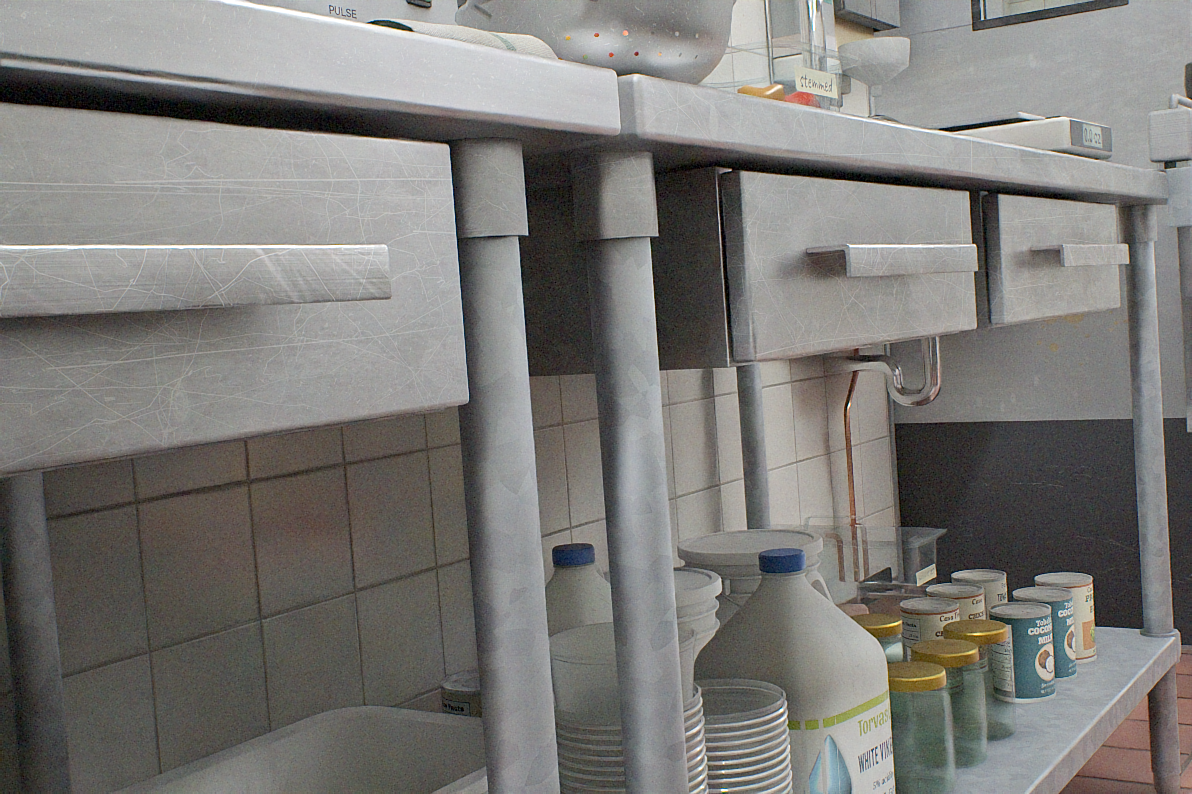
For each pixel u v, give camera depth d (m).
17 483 1.255
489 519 0.785
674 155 0.931
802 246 1.046
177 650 1.497
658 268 1.012
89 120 0.536
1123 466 2.883
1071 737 1.662
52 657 1.276
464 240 0.778
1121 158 2.837
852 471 2.848
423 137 0.751
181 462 1.509
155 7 0.538
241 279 0.551
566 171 0.983
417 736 1.465
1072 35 2.868
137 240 0.553
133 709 1.449
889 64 1.978
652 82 0.838
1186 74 2.109
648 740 0.911
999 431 3.014
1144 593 2.102
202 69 0.556
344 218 0.648
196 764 1.359
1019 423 2.990
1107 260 1.637
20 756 1.274
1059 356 2.936
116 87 0.543
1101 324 2.885
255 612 1.588
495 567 0.787
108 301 0.500
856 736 1.319
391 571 1.775
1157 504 2.079
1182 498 2.827
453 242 0.712
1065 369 2.932
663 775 0.912
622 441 0.901
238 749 1.399
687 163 0.989
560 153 0.871
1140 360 2.072
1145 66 2.798
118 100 0.572
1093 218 1.722
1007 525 3.022
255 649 1.586
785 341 1.018
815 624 1.330
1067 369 2.930
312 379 0.628
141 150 0.555
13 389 0.506
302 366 0.624
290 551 1.635
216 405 0.583
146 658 1.464
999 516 3.030
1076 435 2.928
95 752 1.410
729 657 1.337
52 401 0.519
